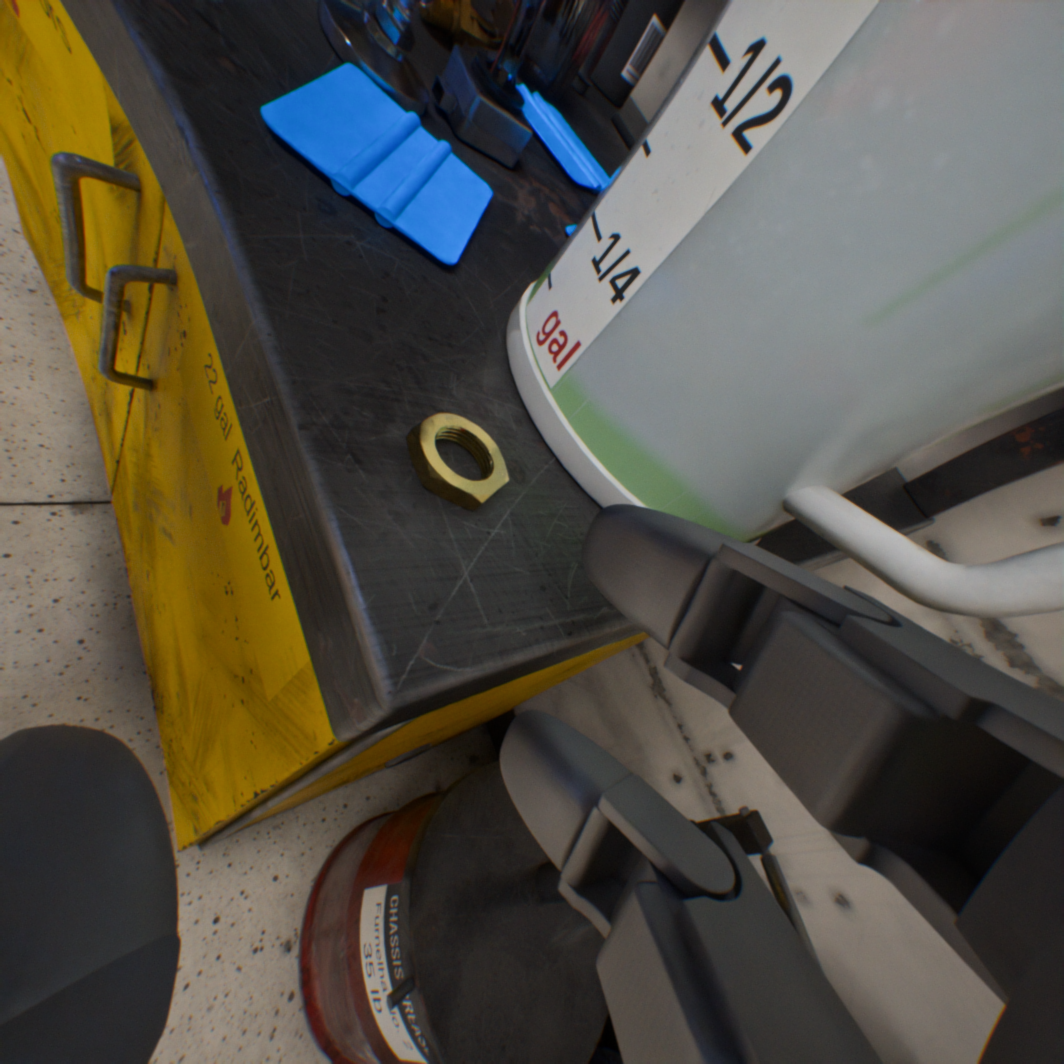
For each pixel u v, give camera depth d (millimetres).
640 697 900
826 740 72
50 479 935
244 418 169
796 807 737
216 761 590
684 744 850
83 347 919
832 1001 92
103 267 753
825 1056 85
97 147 655
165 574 684
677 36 777
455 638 141
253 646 483
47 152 802
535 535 181
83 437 996
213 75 202
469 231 252
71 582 877
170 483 635
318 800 924
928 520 548
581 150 434
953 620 603
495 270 260
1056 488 549
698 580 99
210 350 500
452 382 196
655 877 103
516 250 285
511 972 617
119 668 855
